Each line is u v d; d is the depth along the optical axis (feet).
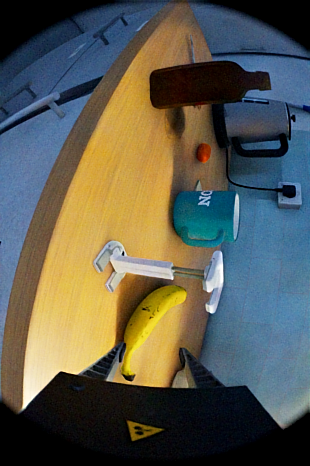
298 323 1.922
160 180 1.108
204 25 3.224
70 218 0.625
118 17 1.214
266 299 2.145
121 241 0.857
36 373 0.493
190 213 1.208
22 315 0.517
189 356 0.596
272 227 2.380
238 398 0.245
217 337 2.187
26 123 1.165
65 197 0.604
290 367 1.774
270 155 1.891
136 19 1.375
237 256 2.420
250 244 2.412
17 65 2.655
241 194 2.652
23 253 0.593
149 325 0.885
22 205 0.822
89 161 0.672
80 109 0.930
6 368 0.479
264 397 1.742
